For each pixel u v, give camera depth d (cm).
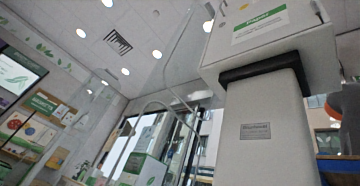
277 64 30.7
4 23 331.8
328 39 27.4
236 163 25.0
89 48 374.7
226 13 55.5
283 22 33.4
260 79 32.8
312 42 28.5
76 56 415.5
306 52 30.3
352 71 171.0
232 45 40.0
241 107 31.3
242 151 25.7
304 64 32.3
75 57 420.4
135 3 254.6
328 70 31.8
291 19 32.5
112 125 461.3
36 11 329.2
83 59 417.2
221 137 29.9
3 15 332.8
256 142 25.2
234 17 49.5
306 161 20.0
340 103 77.5
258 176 22.0
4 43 319.8
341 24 198.8
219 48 43.0
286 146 22.2
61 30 353.0
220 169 26.0
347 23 195.9
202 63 43.5
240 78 36.1
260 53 33.2
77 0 280.4
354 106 71.1
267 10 40.3
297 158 20.6
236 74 36.1
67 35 360.9
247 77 35.3
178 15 250.7
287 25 32.1
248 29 40.0
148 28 285.7
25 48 350.7
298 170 19.8
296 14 32.5
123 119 475.4
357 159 54.1
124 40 323.7
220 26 51.2
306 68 32.8
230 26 47.3
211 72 41.3
